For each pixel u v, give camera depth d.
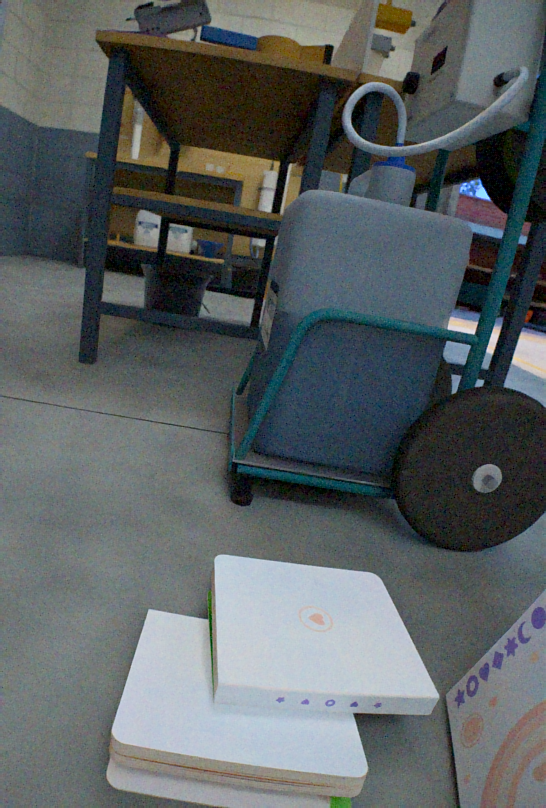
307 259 0.627
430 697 0.356
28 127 3.784
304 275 0.634
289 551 0.618
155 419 0.978
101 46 1.042
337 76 1.018
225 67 1.076
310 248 0.623
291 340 0.640
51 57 3.773
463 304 9.277
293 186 4.038
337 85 1.050
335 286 0.634
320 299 0.642
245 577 0.463
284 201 4.032
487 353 3.013
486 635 0.514
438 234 0.611
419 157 1.577
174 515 0.654
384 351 0.659
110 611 0.469
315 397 0.682
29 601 0.460
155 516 0.644
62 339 1.487
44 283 2.632
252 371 0.911
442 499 0.647
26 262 3.592
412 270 0.624
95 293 1.216
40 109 3.909
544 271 9.007
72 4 3.634
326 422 0.694
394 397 0.680
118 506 0.652
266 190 3.934
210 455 0.857
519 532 0.660
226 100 1.345
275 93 1.208
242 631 0.395
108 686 0.386
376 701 0.353
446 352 2.692
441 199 4.035
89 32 3.706
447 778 0.342
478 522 0.657
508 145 0.720
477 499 0.646
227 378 1.373
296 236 0.634
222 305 3.002
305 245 0.625
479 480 0.632
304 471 0.694
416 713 0.361
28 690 0.367
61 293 2.381
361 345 0.657
